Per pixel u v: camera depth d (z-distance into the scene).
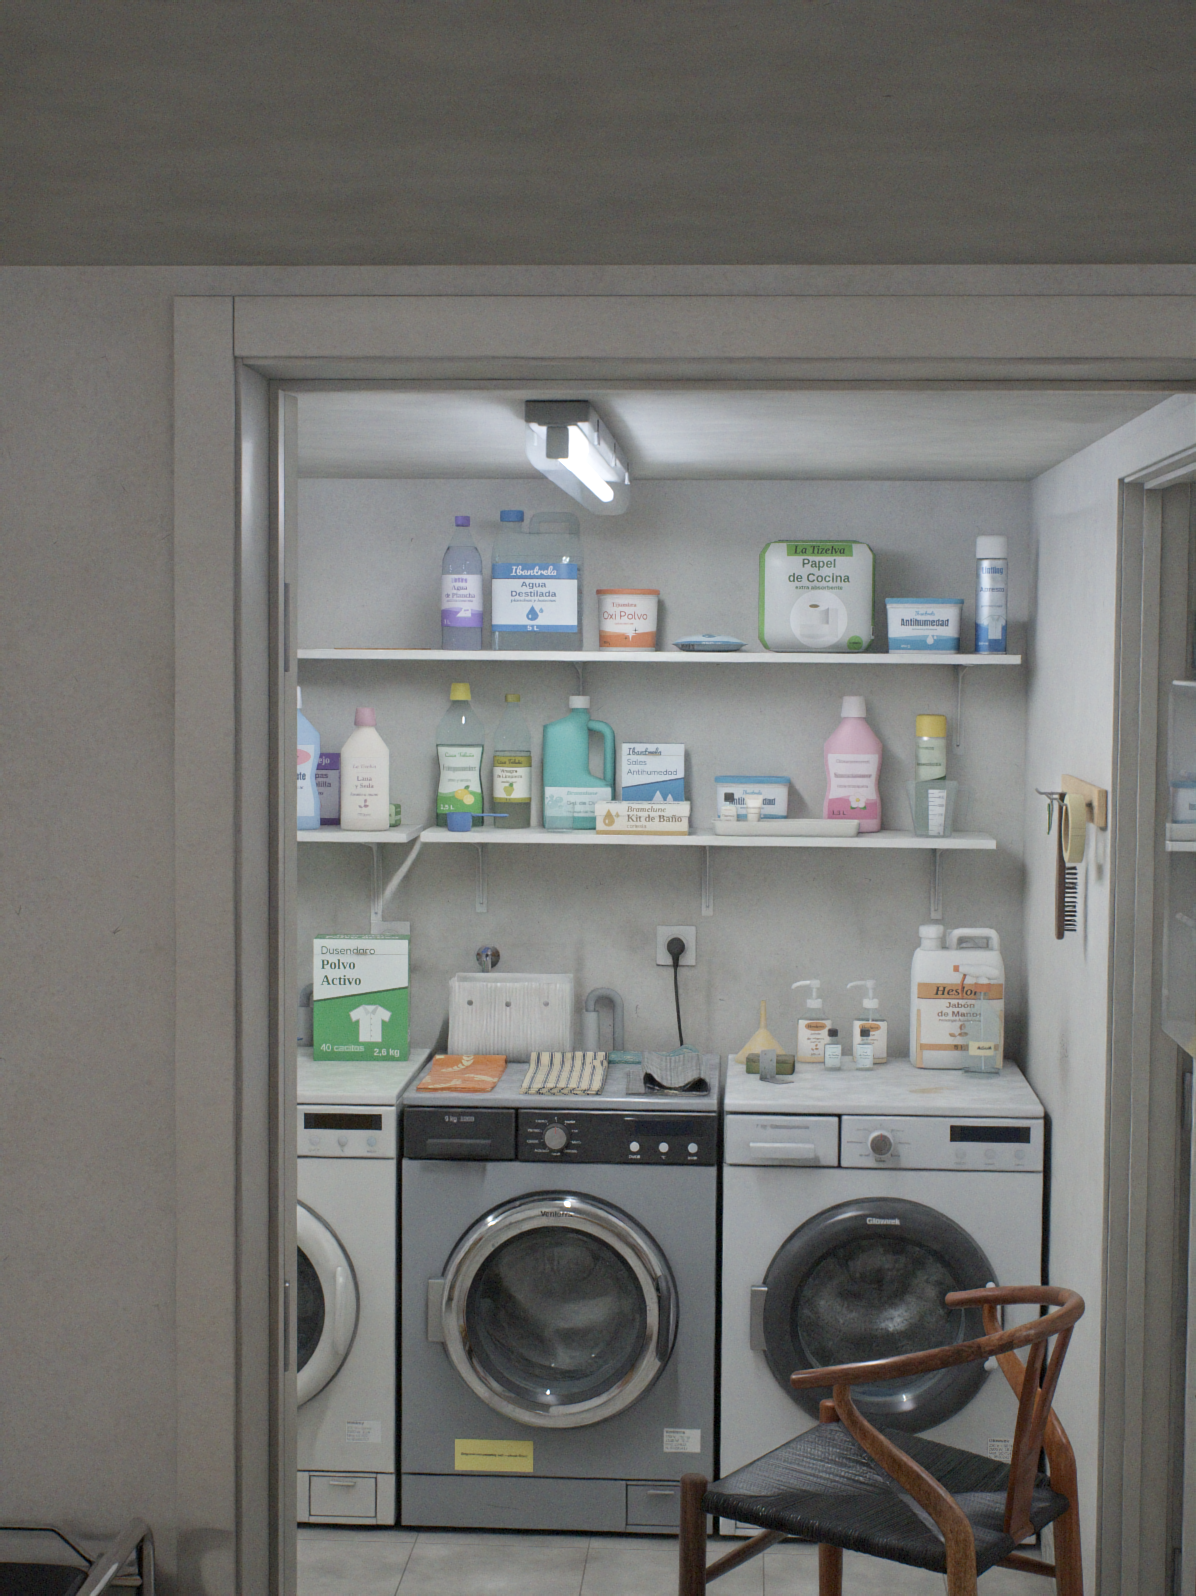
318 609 5.389
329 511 5.375
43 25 1.428
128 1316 2.404
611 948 5.395
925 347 2.291
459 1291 4.789
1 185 1.932
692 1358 4.817
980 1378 4.741
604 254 2.251
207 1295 2.388
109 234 2.161
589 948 5.397
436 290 2.326
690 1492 3.704
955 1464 3.906
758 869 5.364
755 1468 3.858
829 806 5.265
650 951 5.390
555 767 5.274
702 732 5.354
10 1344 2.413
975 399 3.544
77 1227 2.402
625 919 5.389
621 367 2.341
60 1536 2.366
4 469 2.361
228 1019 2.370
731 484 5.318
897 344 2.293
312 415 3.876
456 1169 4.823
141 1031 2.386
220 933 2.365
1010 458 4.647
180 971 2.370
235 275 2.336
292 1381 2.665
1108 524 4.092
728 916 5.375
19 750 2.377
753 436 4.202
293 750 2.626
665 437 4.236
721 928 5.377
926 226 2.087
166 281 2.341
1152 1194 3.985
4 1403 2.417
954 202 1.973
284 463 2.582
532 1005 5.190
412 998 5.428
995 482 5.283
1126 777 3.947
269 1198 2.521
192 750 2.356
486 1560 4.734
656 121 1.677
